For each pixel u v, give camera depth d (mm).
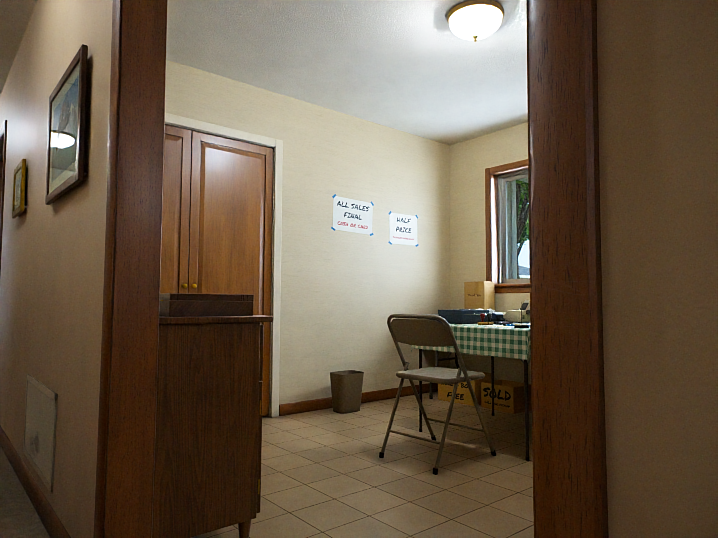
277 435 3304
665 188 374
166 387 1629
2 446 2996
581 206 408
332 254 4247
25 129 2936
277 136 3957
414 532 1930
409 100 4099
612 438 395
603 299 405
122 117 1484
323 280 4177
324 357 4151
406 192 4832
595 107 412
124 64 1494
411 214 4863
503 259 4880
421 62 3451
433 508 2154
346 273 4332
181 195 3468
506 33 3078
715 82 354
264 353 3816
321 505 2178
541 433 429
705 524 348
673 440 364
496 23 2814
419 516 2073
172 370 1643
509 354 2876
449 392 4458
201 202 3560
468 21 2780
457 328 3168
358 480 2483
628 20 400
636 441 382
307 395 4032
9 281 3196
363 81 3751
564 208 419
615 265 399
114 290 1450
